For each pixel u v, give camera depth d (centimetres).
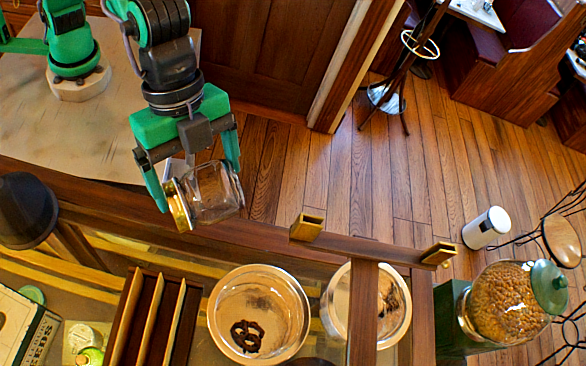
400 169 220.4
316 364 46.7
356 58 169.1
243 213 175.5
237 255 58.0
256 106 215.7
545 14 219.8
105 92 83.3
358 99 245.5
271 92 207.5
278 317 50.7
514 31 255.9
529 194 245.8
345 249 39.1
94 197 52.4
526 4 243.0
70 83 76.4
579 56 255.0
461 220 211.8
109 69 83.7
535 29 230.0
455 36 287.9
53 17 61.4
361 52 165.7
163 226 53.5
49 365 100.5
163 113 35.4
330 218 187.5
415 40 194.4
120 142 77.0
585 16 193.6
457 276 188.5
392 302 53.9
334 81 184.3
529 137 288.8
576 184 275.3
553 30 209.5
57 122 74.8
